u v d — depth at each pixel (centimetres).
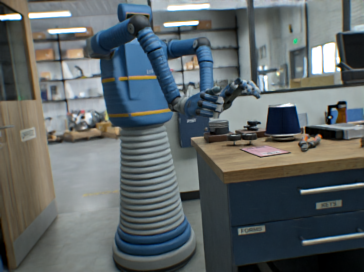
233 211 90.9
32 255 229.1
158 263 188.4
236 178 86.4
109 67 184.8
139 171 191.8
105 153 638.3
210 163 104.5
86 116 886.9
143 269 188.7
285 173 87.9
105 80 186.6
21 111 242.5
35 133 266.8
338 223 95.4
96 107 1252.8
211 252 134.6
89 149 708.7
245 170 86.4
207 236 142.2
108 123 959.0
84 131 952.6
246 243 92.7
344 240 96.4
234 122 314.0
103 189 382.8
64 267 208.7
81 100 1242.8
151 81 193.1
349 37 138.9
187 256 199.7
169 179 200.8
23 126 243.5
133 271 190.5
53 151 723.9
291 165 87.8
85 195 364.5
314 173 92.4
